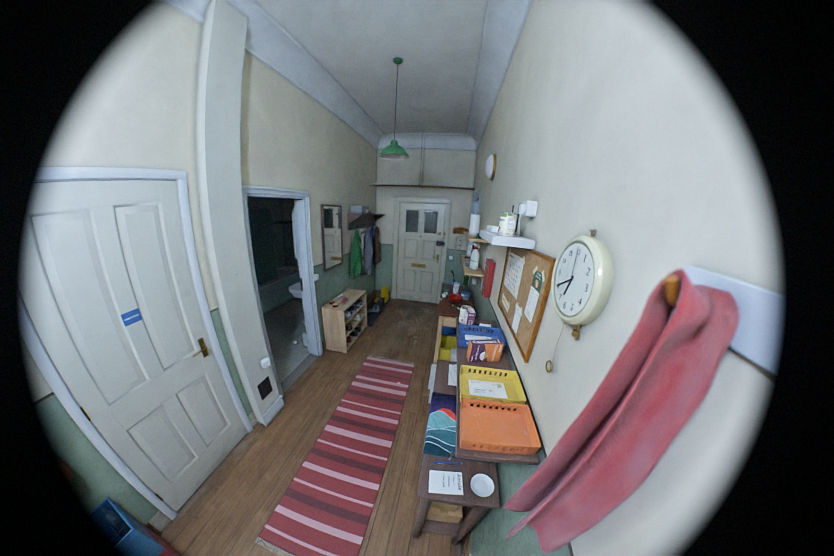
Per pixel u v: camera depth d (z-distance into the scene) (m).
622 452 0.243
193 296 1.191
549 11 0.548
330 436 1.783
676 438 0.195
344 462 1.564
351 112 2.708
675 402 0.181
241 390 1.628
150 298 0.919
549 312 0.723
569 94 0.551
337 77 1.892
